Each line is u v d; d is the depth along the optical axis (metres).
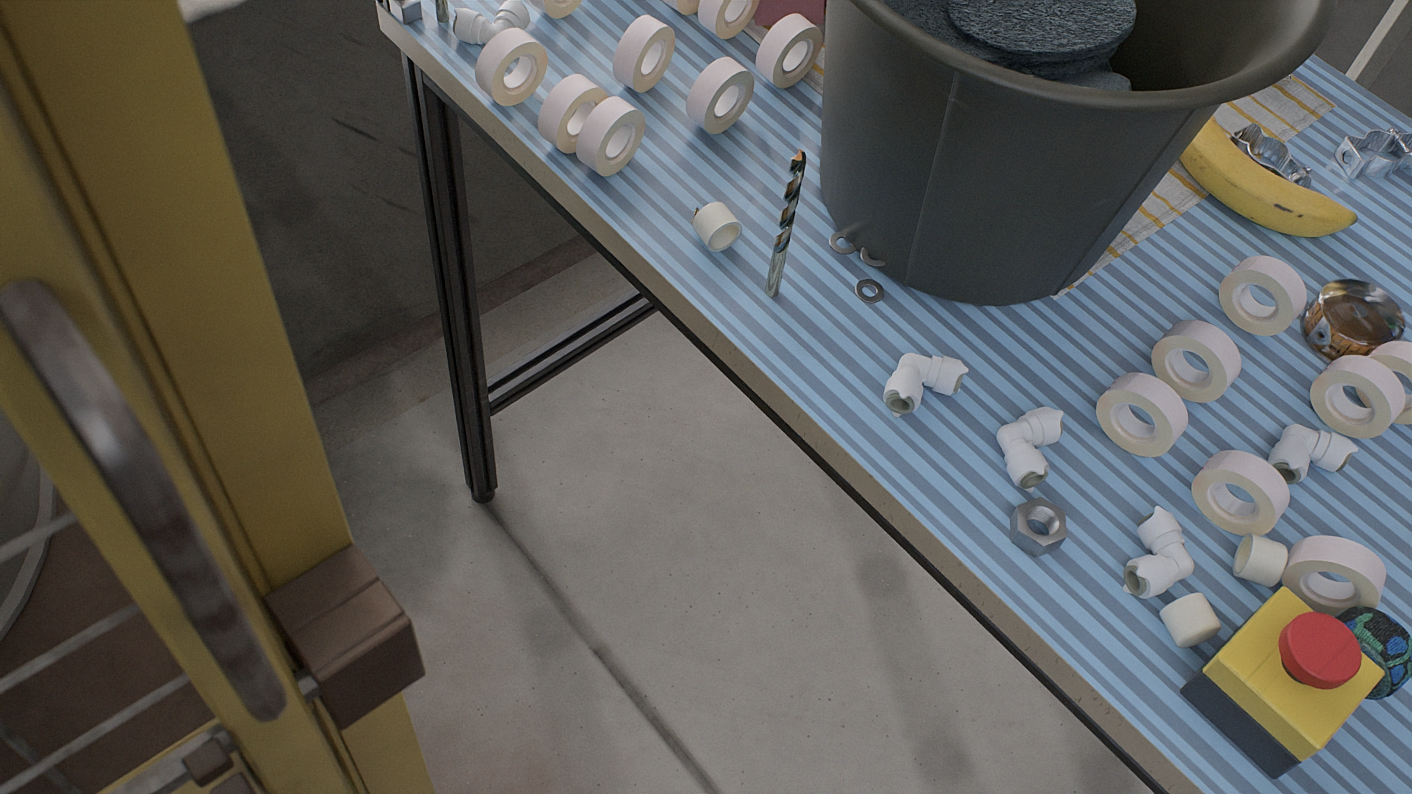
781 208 0.898
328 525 0.407
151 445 0.216
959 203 0.766
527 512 1.616
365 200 1.882
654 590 1.573
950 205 0.771
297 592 0.412
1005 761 1.493
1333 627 0.662
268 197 1.867
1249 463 0.748
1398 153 0.996
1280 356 0.866
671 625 1.549
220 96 1.972
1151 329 0.869
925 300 0.863
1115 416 0.800
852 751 1.482
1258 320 0.865
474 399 1.432
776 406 0.828
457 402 1.437
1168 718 0.709
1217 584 0.761
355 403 1.682
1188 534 0.778
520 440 1.675
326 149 1.932
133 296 0.284
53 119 0.239
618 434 1.696
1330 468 0.804
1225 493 0.779
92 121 0.245
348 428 1.660
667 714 1.485
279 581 0.411
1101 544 0.768
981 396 0.822
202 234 0.284
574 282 1.834
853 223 0.856
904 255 0.835
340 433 1.654
